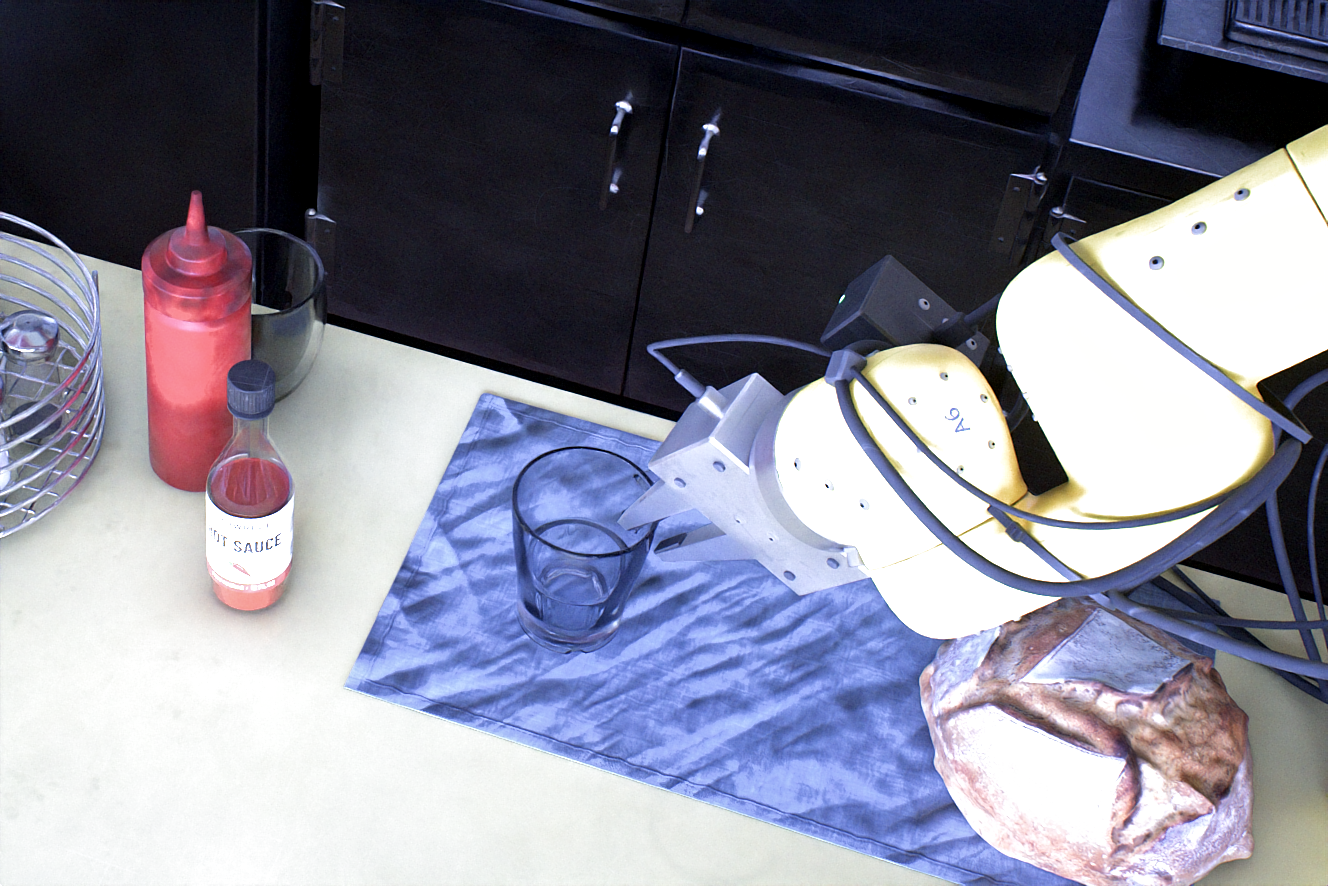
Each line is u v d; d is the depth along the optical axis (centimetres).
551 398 136.7
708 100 225.1
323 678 119.6
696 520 129.6
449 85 235.2
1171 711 111.9
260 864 110.7
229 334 121.4
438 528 128.0
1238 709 114.4
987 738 112.7
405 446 132.9
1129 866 110.3
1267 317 84.9
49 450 131.0
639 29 224.7
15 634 120.6
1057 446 89.8
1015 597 89.4
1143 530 87.2
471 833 112.7
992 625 91.4
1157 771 109.6
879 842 113.6
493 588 124.9
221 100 238.3
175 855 110.8
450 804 114.0
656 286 243.2
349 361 138.2
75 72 243.0
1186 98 218.7
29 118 249.8
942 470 88.6
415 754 116.2
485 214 244.9
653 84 226.3
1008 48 209.7
